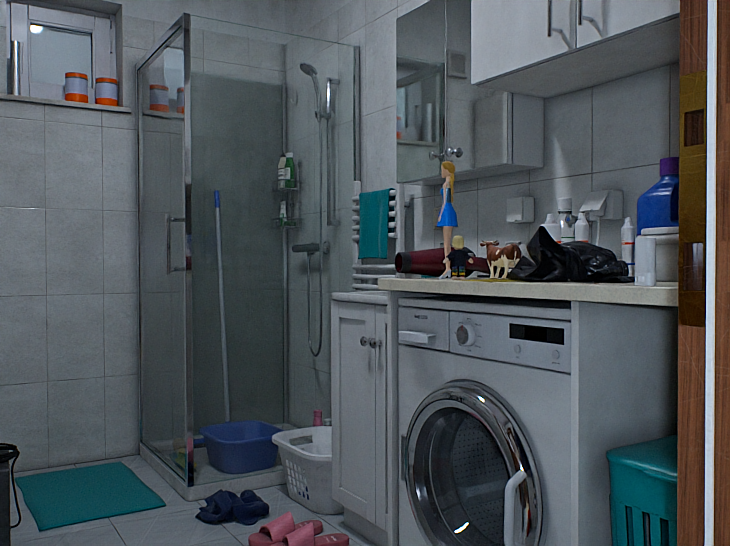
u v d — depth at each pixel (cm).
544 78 188.1
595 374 128.9
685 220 57.0
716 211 54.8
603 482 130.5
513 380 143.5
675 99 174.7
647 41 157.1
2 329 304.4
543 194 213.7
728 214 54.0
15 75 306.9
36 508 258.9
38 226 311.5
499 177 230.6
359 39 307.1
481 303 152.0
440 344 164.0
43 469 312.5
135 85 331.7
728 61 53.8
